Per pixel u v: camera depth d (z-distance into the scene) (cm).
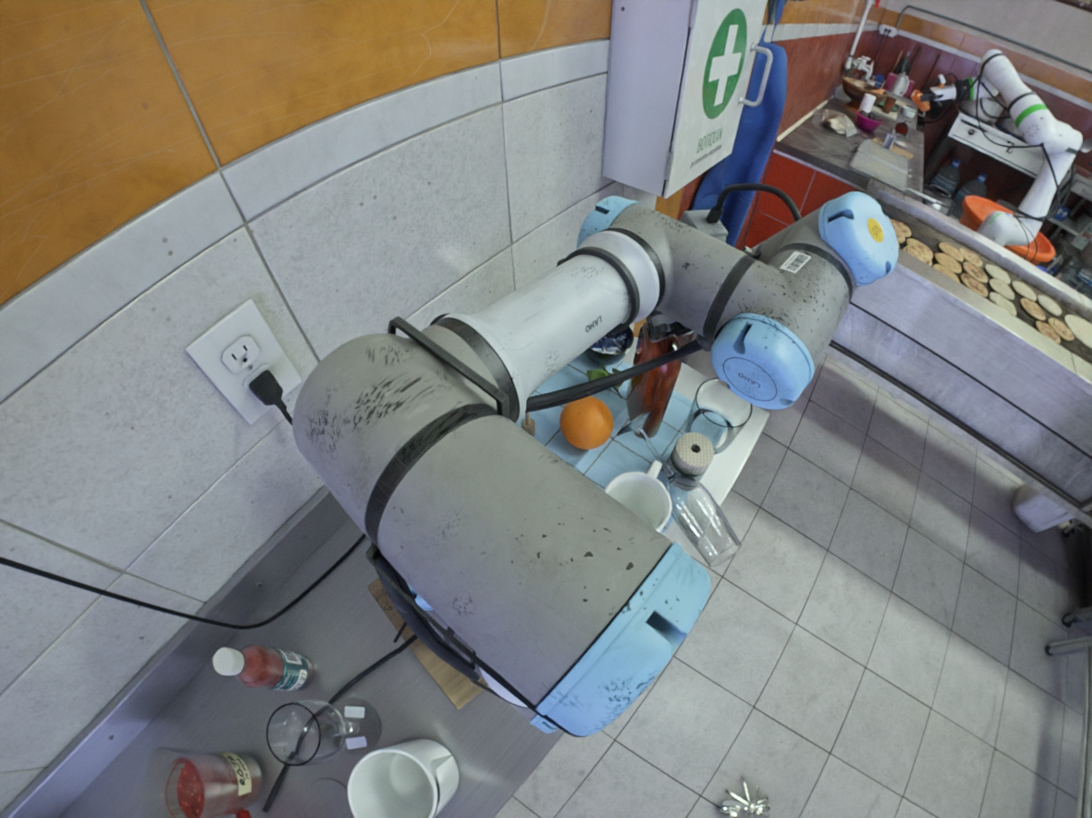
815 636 127.0
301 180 30.5
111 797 32.3
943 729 102.7
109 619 31.0
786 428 176.8
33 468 21.3
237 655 33.5
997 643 116.9
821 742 106.1
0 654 22.1
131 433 27.6
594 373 69.4
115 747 34.5
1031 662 110.7
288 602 50.2
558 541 12.4
